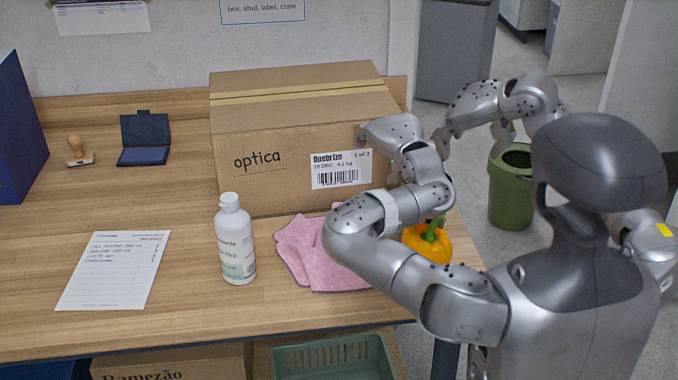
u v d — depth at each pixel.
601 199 0.592
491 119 0.876
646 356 2.034
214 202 1.268
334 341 1.668
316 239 1.161
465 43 3.293
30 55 1.442
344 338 1.669
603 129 0.611
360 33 1.521
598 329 0.696
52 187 1.317
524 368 0.708
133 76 1.505
